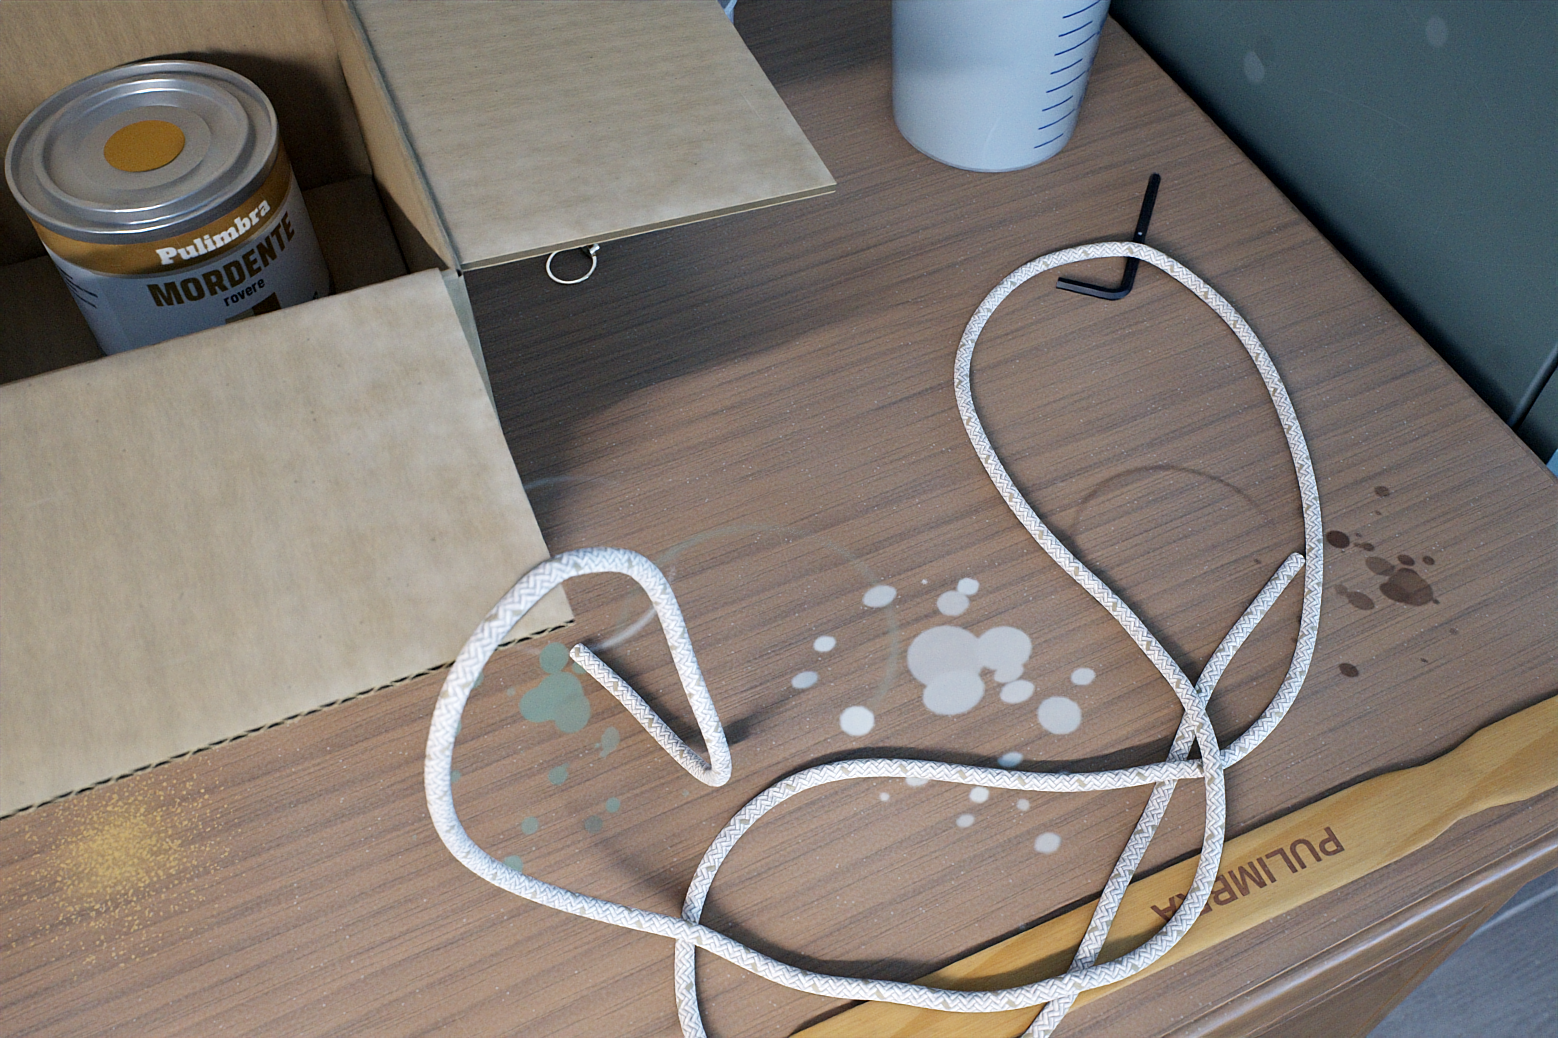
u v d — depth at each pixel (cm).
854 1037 41.1
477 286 57.7
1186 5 66.9
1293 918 43.8
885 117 64.0
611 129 41.8
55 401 34.7
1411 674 48.7
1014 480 52.9
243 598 32.4
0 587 32.2
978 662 48.6
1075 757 46.7
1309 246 60.1
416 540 33.4
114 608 32.1
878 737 46.9
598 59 43.7
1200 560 51.1
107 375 35.2
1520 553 51.6
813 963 42.7
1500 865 45.1
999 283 57.8
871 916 43.6
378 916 43.2
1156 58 70.4
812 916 43.5
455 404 35.3
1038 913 43.7
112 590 32.4
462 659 31.6
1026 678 48.3
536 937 43.0
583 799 45.5
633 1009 41.8
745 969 42.6
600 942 42.9
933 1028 41.3
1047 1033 41.0
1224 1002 42.4
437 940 42.8
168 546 33.0
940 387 55.3
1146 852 44.9
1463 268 57.3
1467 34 53.0
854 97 64.7
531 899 40.0
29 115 49.7
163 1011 41.5
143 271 48.2
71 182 48.3
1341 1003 64.4
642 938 43.0
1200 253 59.7
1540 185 52.5
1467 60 53.4
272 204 49.8
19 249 56.4
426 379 35.6
